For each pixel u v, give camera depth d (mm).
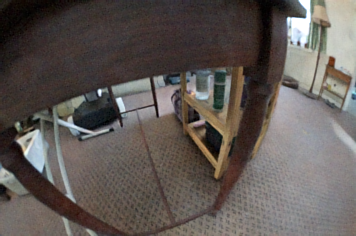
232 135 473
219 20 87
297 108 1215
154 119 1195
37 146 631
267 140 848
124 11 61
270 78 130
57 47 53
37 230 249
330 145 645
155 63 89
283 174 587
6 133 54
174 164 758
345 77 786
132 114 1304
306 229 271
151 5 65
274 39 102
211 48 99
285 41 110
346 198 237
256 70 139
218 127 528
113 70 80
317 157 603
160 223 465
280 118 1070
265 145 810
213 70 2333
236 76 345
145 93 1787
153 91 1069
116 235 237
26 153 475
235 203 515
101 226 194
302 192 450
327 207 293
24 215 271
